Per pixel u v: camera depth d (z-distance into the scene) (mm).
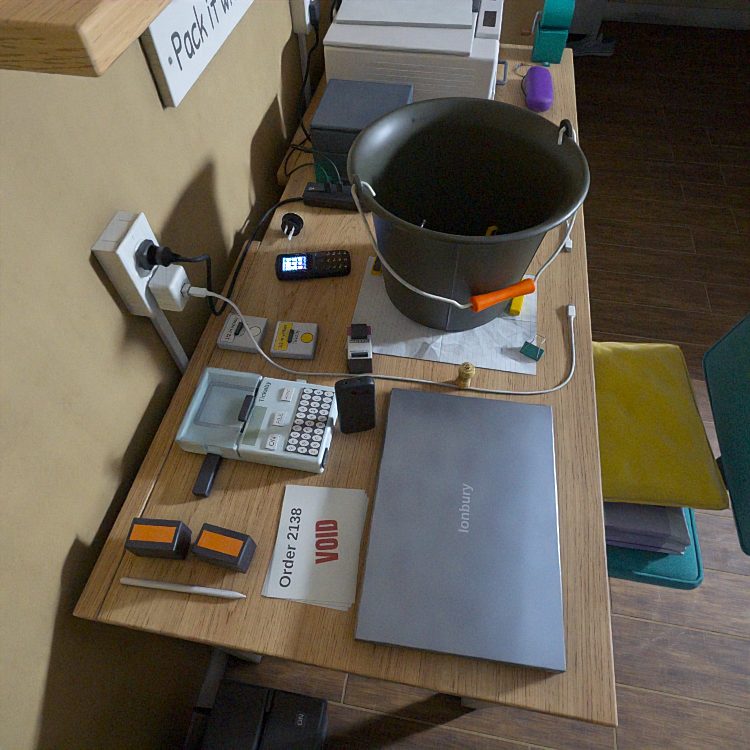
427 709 1177
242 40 873
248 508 673
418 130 789
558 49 1286
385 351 811
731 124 2481
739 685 1198
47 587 586
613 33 3014
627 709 1174
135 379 701
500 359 800
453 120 791
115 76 577
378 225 719
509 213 853
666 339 1761
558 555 614
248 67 912
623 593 1311
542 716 1168
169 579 624
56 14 195
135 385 703
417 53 1025
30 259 496
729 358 917
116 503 699
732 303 1849
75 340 573
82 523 632
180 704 1019
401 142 785
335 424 741
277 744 858
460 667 570
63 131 513
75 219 547
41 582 575
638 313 1827
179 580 624
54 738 638
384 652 579
